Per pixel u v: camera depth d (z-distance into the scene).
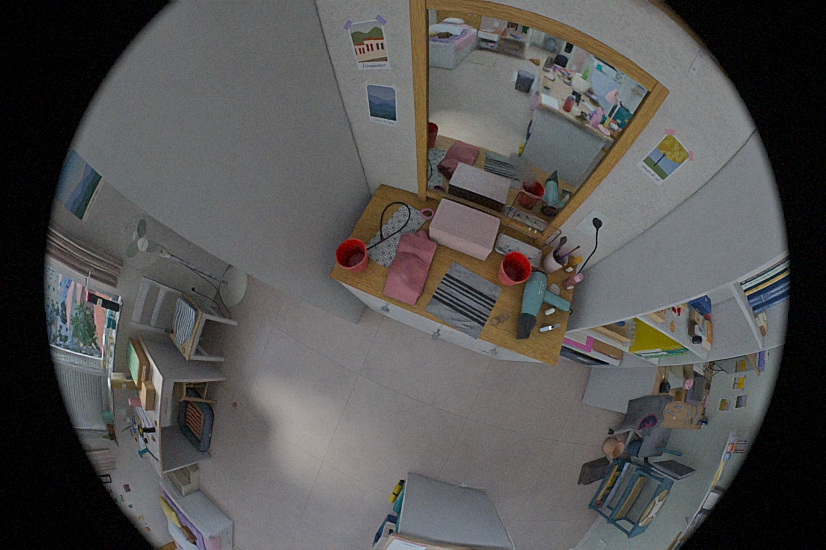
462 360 1.495
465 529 0.716
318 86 0.435
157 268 0.980
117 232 0.538
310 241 0.746
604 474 1.021
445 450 1.312
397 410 1.408
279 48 0.257
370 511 1.151
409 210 0.879
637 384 0.860
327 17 0.269
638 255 0.506
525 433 1.314
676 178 0.276
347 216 0.925
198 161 0.256
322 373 1.488
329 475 1.249
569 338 1.053
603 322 0.615
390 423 1.382
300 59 0.326
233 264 0.450
